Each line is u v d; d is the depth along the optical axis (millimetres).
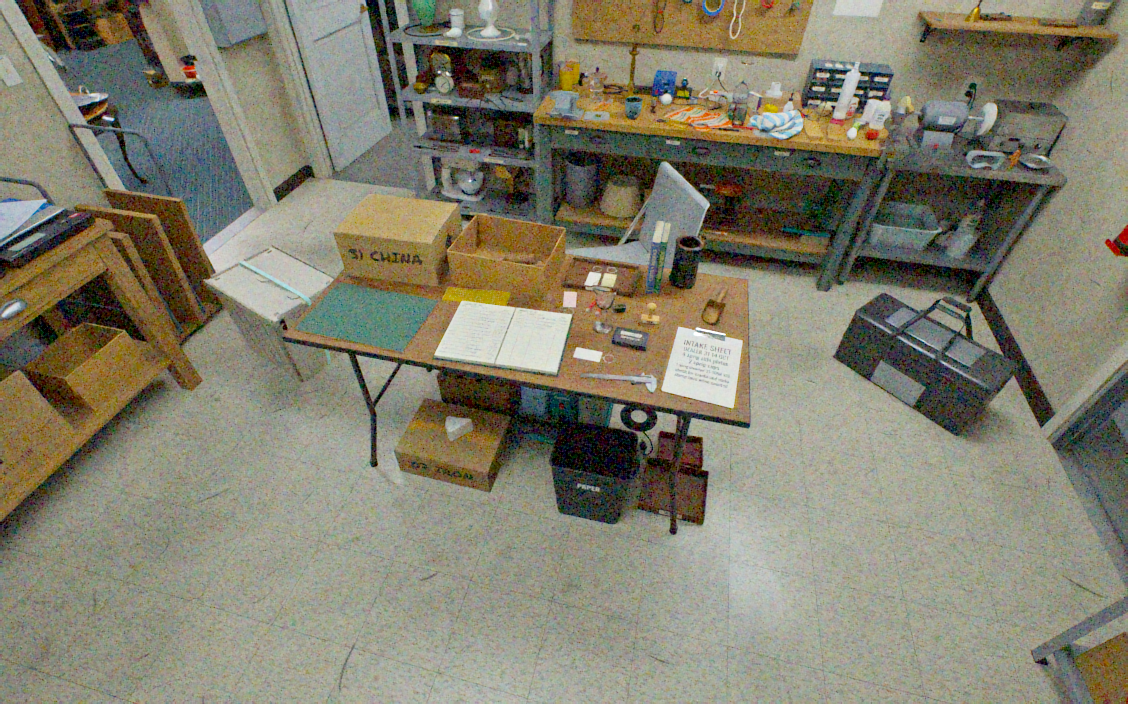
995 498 2229
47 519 2145
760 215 3439
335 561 2026
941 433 2472
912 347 2450
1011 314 2854
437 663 1778
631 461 2005
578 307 1901
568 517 2160
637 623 1870
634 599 1929
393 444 2415
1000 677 1754
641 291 1969
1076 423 2321
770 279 3326
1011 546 2079
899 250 3118
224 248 3552
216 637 1833
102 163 2743
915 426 2500
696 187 3595
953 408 2415
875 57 2881
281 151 3959
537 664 1777
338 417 2526
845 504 2207
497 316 1839
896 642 1829
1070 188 2578
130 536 2095
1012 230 2844
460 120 3495
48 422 2079
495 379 1667
